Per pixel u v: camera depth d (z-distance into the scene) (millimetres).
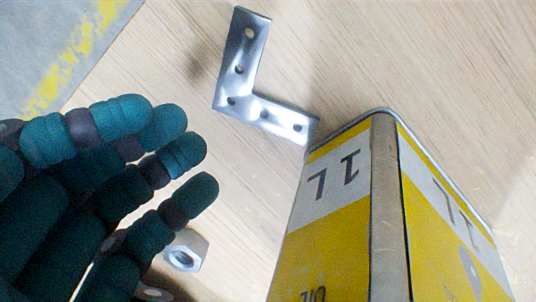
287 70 185
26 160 93
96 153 113
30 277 98
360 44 170
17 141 91
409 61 168
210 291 314
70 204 113
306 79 186
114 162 116
